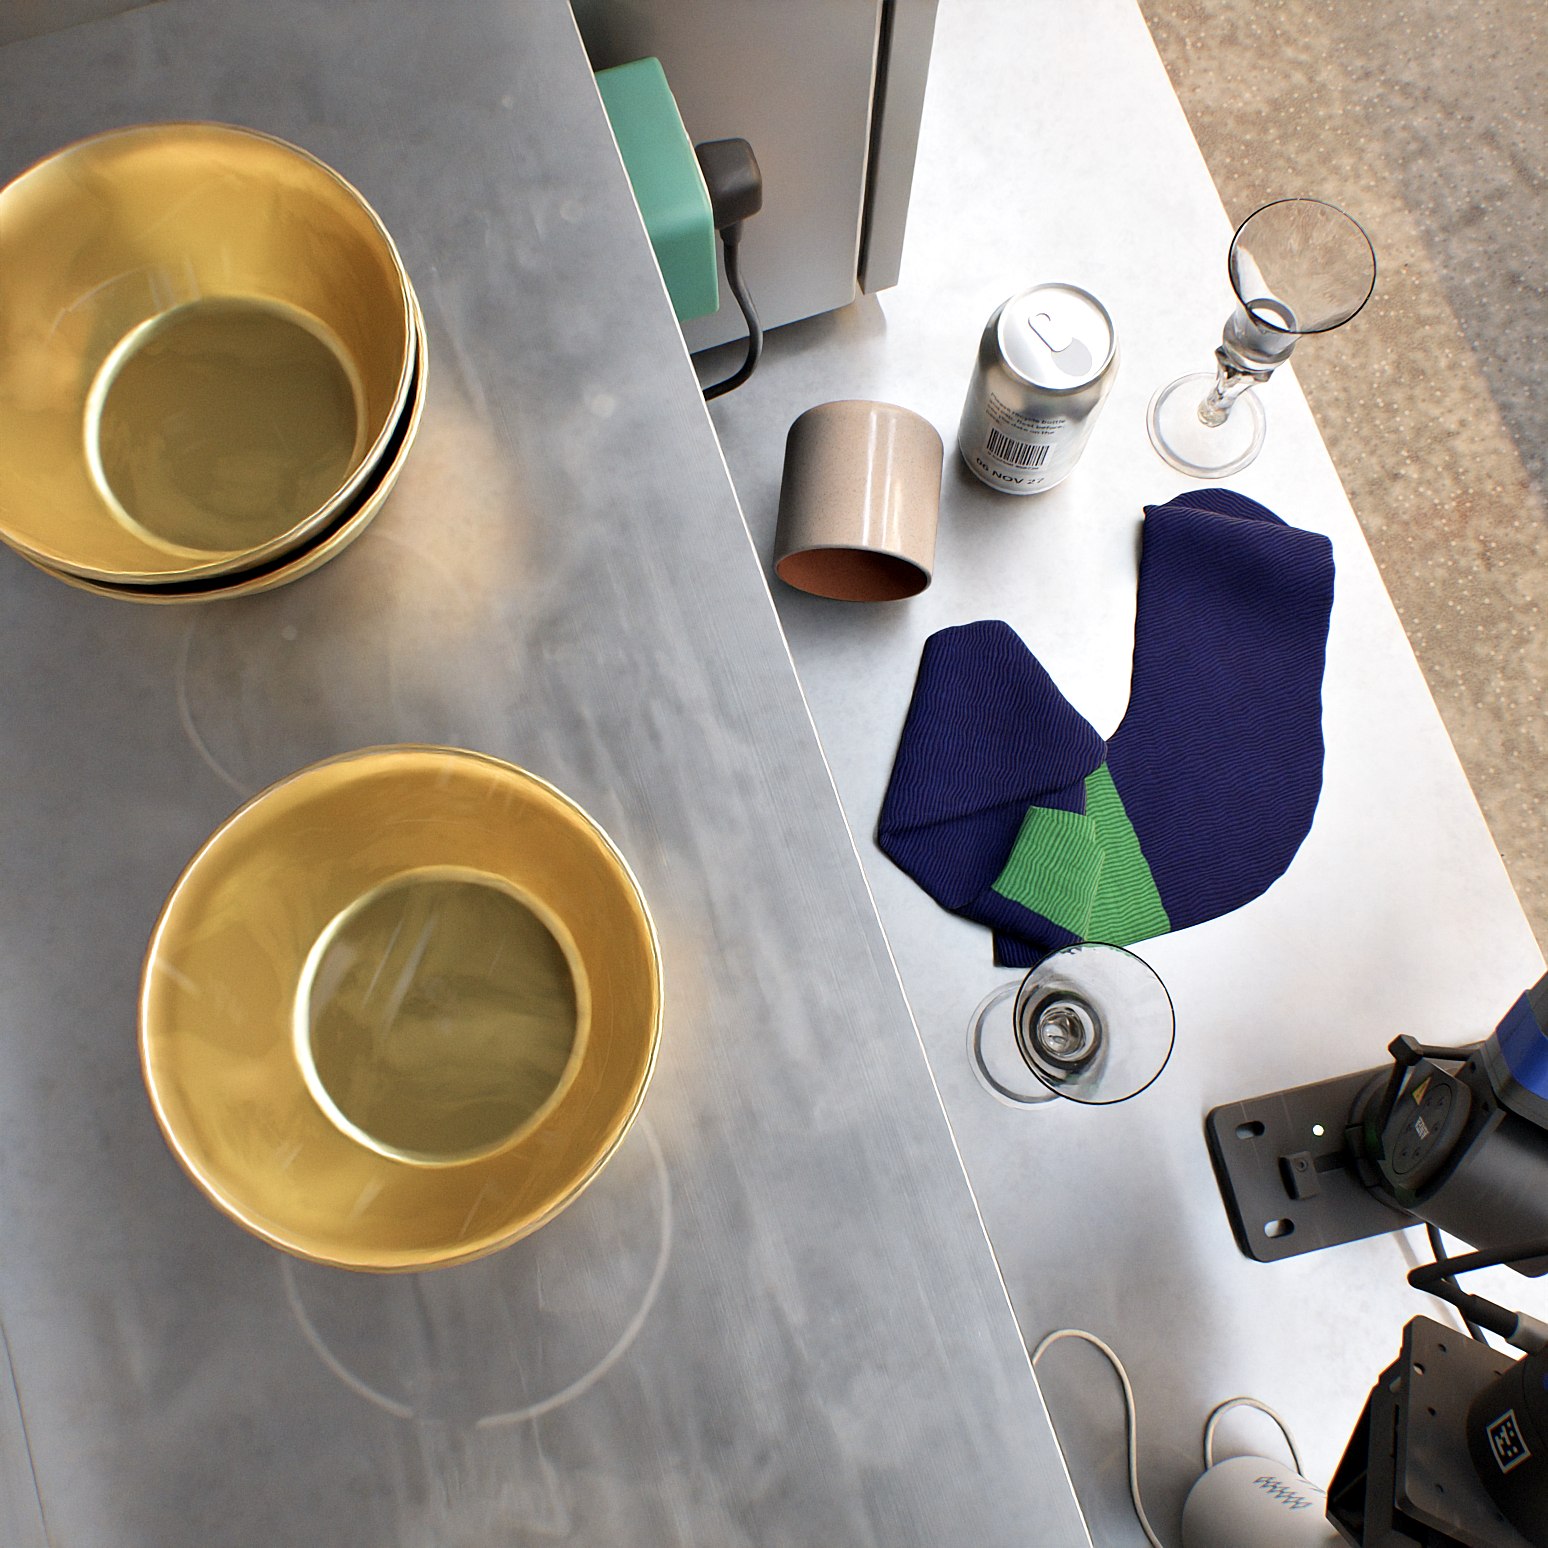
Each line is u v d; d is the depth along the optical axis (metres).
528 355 0.438
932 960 0.797
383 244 0.374
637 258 0.444
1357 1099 0.767
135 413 0.414
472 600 0.423
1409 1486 0.500
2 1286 0.387
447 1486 0.377
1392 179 1.833
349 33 0.459
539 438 0.433
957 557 0.842
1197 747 0.816
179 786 0.413
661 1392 0.381
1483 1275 0.765
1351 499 1.751
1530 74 1.861
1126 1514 0.743
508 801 0.374
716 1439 0.379
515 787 0.367
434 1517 0.375
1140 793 0.811
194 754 0.414
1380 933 0.799
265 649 0.420
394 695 0.418
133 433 0.413
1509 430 1.768
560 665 0.419
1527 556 1.737
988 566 0.841
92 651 0.420
